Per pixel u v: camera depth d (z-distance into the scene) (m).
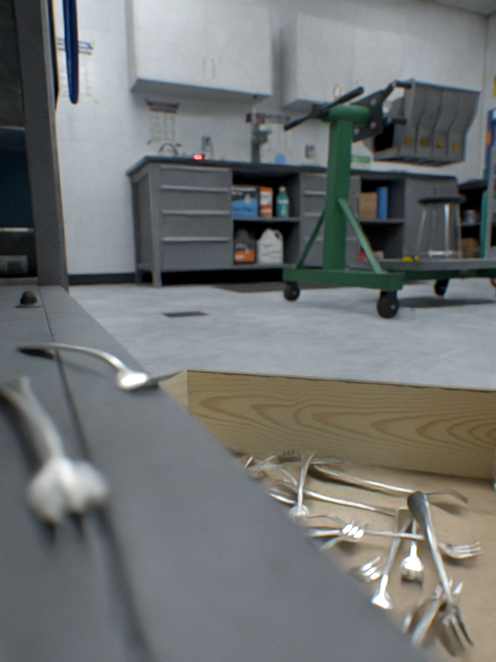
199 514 0.109
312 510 0.450
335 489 0.489
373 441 0.538
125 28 3.745
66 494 0.116
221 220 3.555
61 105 3.642
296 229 3.890
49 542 0.100
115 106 3.797
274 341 1.356
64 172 3.717
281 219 3.756
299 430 0.564
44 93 0.893
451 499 0.466
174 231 3.424
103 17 3.672
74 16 0.696
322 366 1.053
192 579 0.088
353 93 1.706
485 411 0.496
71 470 0.124
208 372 0.589
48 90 0.989
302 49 4.023
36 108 0.891
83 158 3.757
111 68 3.746
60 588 0.086
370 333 1.462
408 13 4.767
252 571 0.090
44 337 0.348
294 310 2.061
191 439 0.153
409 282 3.532
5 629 0.077
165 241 3.408
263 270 4.524
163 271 4.093
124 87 3.804
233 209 3.676
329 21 4.085
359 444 0.544
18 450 0.147
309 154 4.494
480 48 5.198
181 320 1.807
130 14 3.557
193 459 0.139
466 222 4.982
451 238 4.494
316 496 0.469
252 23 3.819
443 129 2.108
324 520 0.433
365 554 0.384
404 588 0.345
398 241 4.330
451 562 0.373
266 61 3.911
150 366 1.078
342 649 0.072
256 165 3.559
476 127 5.336
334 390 0.543
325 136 4.590
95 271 3.916
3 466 0.136
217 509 0.111
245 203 3.711
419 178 4.240
